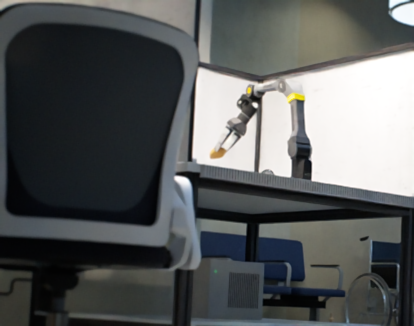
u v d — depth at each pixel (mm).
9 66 2096
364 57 4607
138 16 2147
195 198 3473
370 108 4566
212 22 7849
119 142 2207
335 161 4713
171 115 2288
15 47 2086
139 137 2236
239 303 4298
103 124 2177
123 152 2217
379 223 9084
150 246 2289
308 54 8556
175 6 3577
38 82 2110
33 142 2132
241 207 4703
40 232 2110
